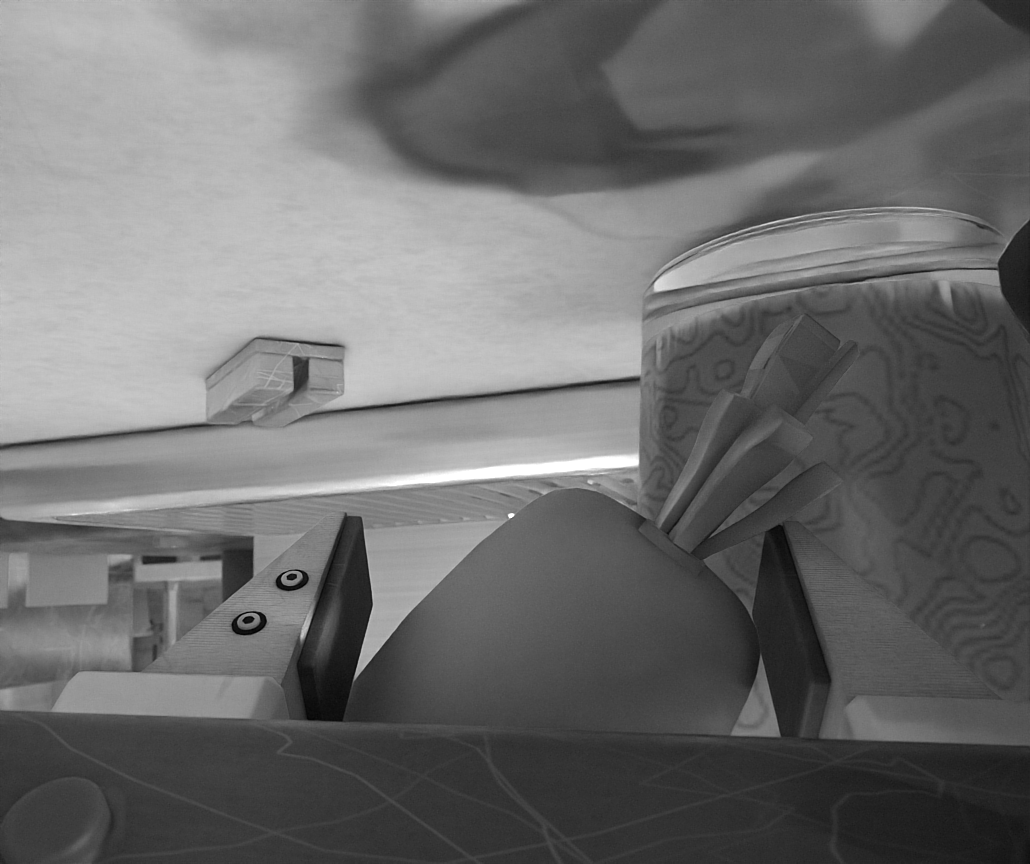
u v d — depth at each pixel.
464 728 0.063
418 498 0.309
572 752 0.061
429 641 0.103
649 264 0.159
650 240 0.148
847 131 0.113
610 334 0.203
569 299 0.177
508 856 0.055
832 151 0.118
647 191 0.128
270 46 0.091
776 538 0.110
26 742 0.062
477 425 0.259
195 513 0.318
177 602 2.414
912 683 0.088
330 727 0.063
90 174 0.116
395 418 0.266
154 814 0.058
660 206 0.134
